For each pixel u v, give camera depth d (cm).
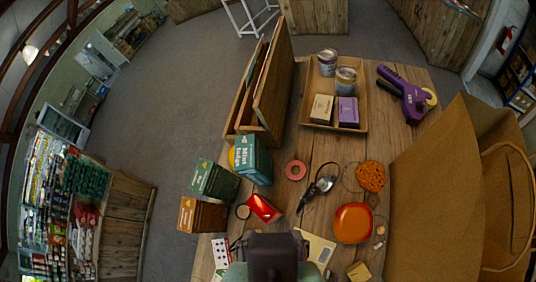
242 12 304.2
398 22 169.7
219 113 189.1
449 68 113.1
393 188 32.0
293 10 173.5
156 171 187.5
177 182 170.1
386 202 33.5
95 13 290.9
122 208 130.9
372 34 172.6
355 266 28.4
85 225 98.4
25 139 156.6
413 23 133.6
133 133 243.4
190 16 411.9
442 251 10.6
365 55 161.8
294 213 40.0
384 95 43.9
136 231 143.6
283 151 47.4
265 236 8.0
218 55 245.1
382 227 30.2
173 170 178.5
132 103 295.0
